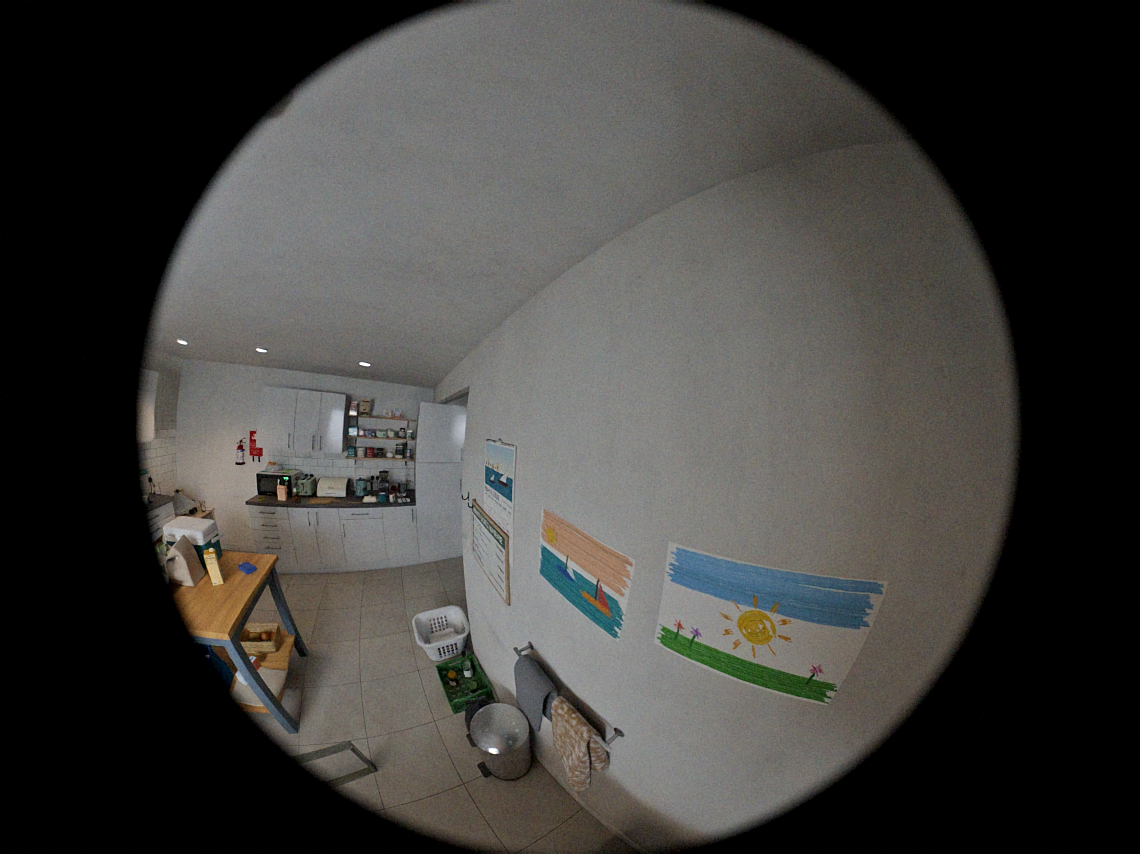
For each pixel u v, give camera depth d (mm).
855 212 107
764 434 227
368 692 561
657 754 192
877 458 127
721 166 214
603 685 340
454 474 2573
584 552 431
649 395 356
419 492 2270
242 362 966
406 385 2599
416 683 796
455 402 3085
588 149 230
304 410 1532
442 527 2434
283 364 1285
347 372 1818
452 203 325
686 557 278
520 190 316
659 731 216
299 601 905
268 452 1328
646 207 342
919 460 88
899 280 90
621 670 318
